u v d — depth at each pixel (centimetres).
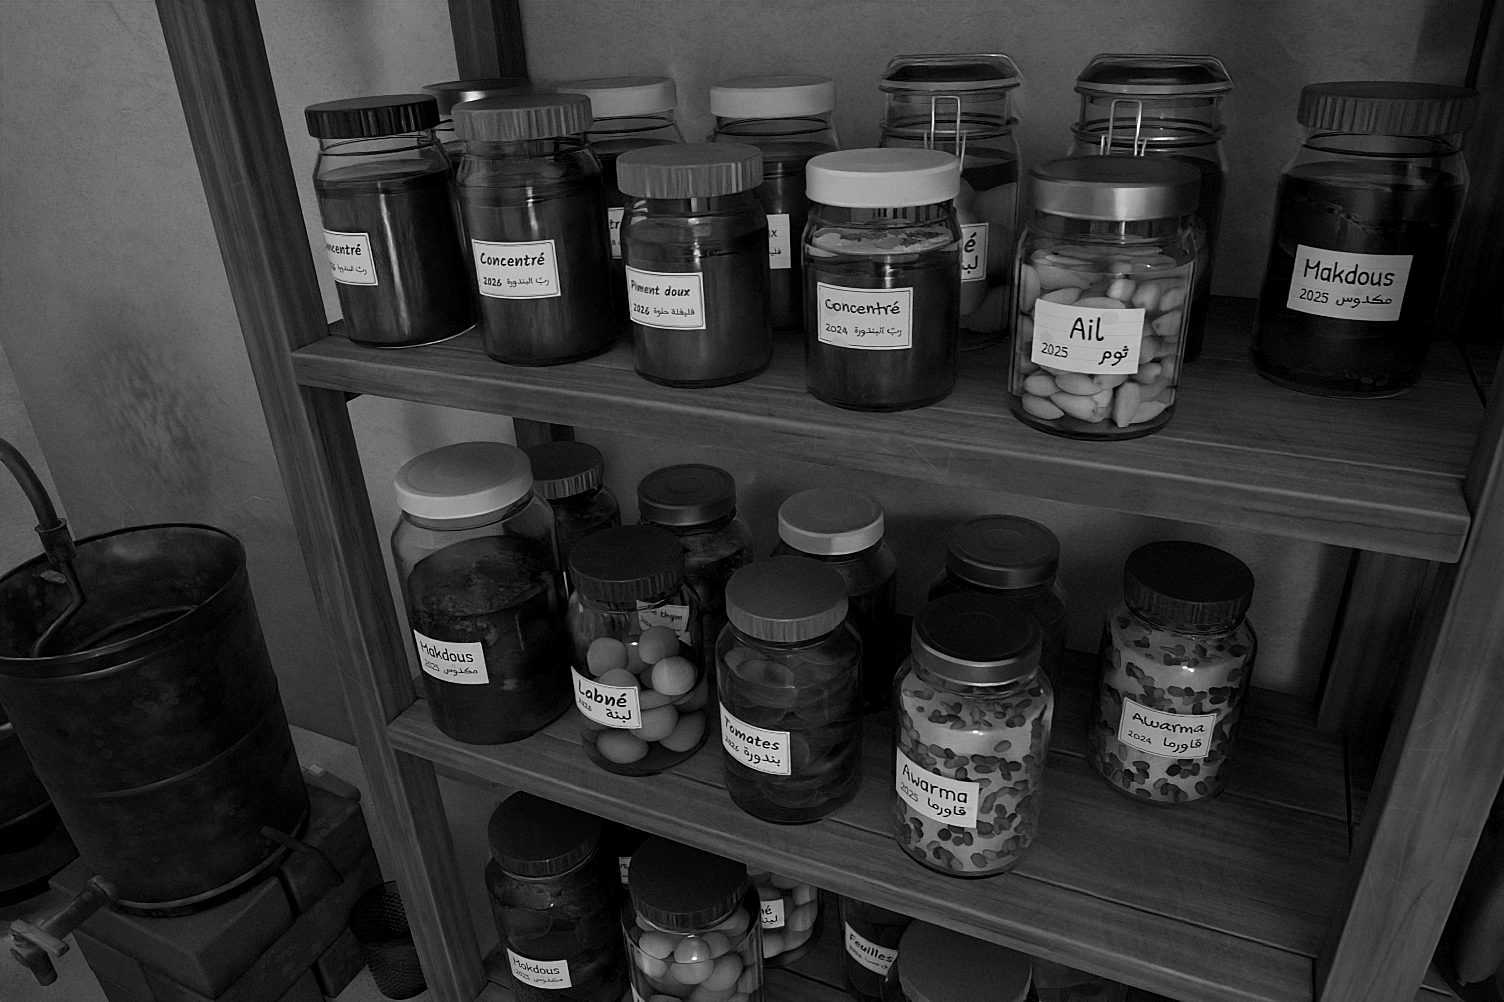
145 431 138.3
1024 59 73.3
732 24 81.0
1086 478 49.8
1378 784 53.1
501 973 105.1
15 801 113.3
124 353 132.8
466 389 64.4
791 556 72.8
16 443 148.4
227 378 126.1
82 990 112.7
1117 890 66.5
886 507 94.4
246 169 64.8
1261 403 55.0
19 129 122.7
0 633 92.0
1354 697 77.0
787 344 66.6
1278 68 67.0
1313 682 84.3
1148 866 68.1
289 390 71.8
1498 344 61.7
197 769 91.1
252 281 68.6
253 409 126.5
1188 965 61.2
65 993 112.4
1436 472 47.1
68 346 137.5
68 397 142.8
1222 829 70.7
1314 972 60.8
